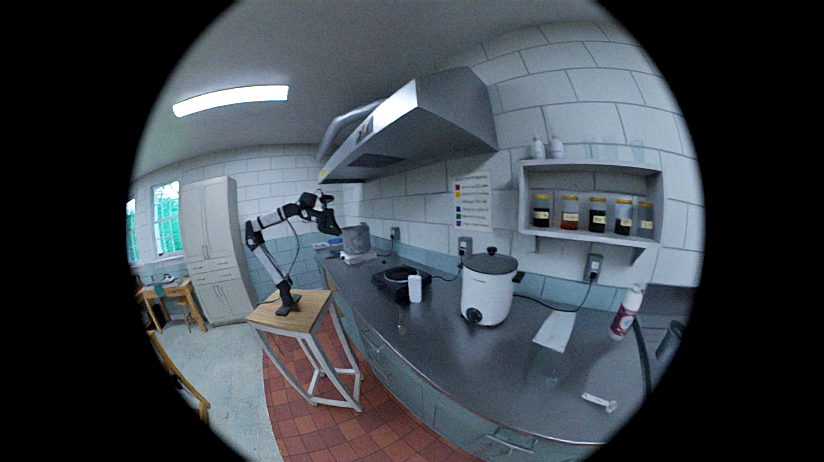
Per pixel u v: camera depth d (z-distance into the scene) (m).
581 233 0.389
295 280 2.044
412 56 0.739
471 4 0.253
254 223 0.491
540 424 0.098
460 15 0.349
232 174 1.253
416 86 0.334
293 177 1.939
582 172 0.427
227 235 1.071
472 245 0.916
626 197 0.274
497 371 0.313
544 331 0.404
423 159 1.089
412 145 0.795
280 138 1.552
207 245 0.848
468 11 0.309
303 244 2.135
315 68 0.663
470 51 0.623
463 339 0.476
